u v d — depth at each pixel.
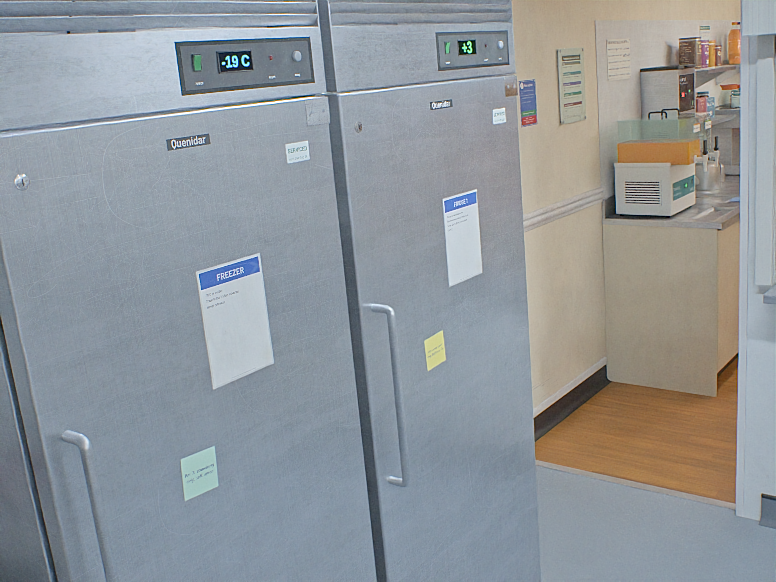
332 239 1.695
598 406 4.355
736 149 5.562
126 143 1.305
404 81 1.838
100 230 1.282
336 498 1.770
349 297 1.794
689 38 4.909
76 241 1.252
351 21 1.700
